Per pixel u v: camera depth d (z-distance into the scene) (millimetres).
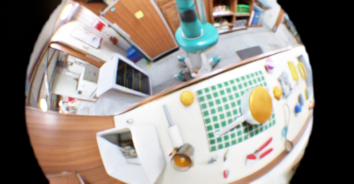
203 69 1017
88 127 403
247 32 962
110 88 812
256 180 144
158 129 468
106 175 347
